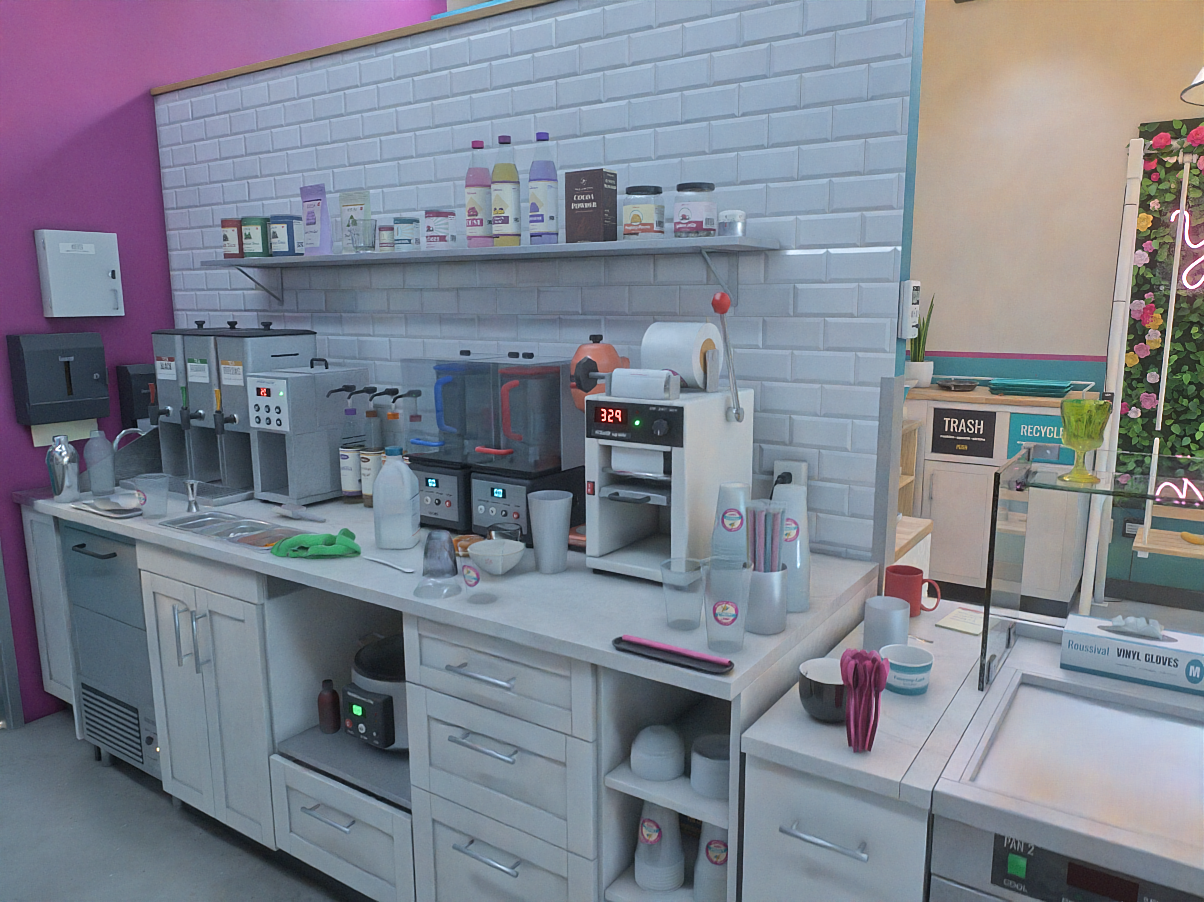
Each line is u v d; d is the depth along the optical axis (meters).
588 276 2.410
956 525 4.392
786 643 1.621
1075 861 1.187
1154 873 1.121
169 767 2.564
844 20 1.933
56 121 3.131
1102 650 1.638
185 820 2.635
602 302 2.398
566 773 1.702
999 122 4.503
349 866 2.138
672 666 1.498
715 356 1.974
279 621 2.241
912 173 1.954
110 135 3.286
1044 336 4.537
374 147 2.788
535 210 2.294
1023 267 4.543
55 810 2.690
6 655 3.154
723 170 2.144
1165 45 4.073
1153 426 4.298
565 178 2.224
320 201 2.755
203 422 2.874
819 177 2.016
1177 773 1.342
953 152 4.645
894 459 2.051
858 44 1.924
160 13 3.395
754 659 1.525
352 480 2.658
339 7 4.063
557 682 1.679
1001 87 4.474
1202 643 1.609
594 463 1.944
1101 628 1.683
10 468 3.117
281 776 2.243
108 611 2.684
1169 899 1.130
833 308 2.044
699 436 1.852
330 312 3.023
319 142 2.925
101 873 2.394
